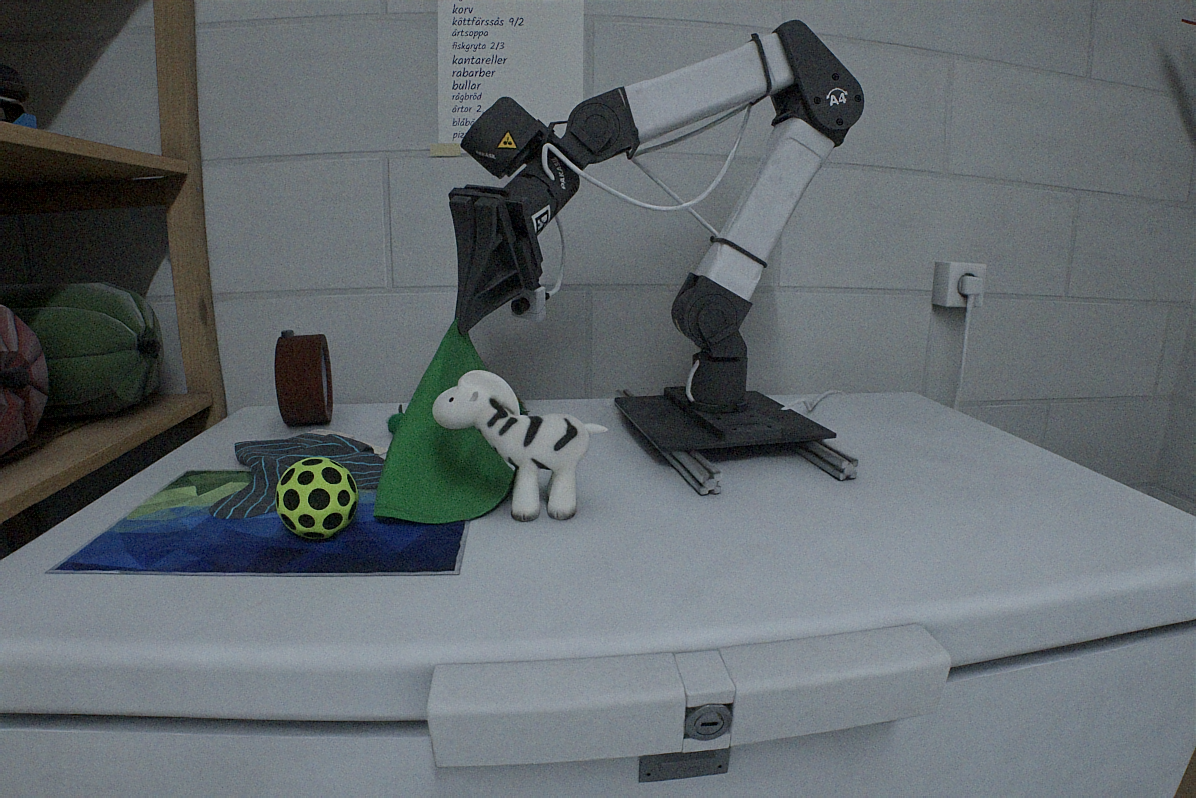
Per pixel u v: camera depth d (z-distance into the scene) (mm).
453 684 314
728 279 641
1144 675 421
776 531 481
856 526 487
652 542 464
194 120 778
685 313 645
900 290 998
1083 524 475
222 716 325
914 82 912
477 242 546
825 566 426
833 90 590
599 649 344
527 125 595
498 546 454
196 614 347
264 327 888
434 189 871
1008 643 382
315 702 327
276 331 892
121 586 369
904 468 615
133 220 821
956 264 949
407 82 828
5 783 323
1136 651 412
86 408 673
